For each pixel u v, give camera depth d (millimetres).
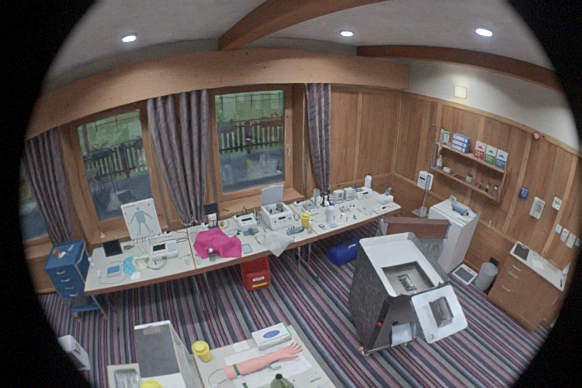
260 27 1292
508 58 1359
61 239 1971
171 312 2504
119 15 789
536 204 2044
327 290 2991
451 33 1355
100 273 1917
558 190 1725
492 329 2079
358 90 3373
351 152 3753
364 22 1621
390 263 2083
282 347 1529
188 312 2548
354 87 3323
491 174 2663
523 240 2282
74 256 1846
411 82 3520
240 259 2409
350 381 1868
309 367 1383
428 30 1471
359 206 3335
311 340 2333
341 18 1570
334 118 3386
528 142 2043
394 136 4060
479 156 2673
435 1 830
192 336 2253
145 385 646
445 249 2938
